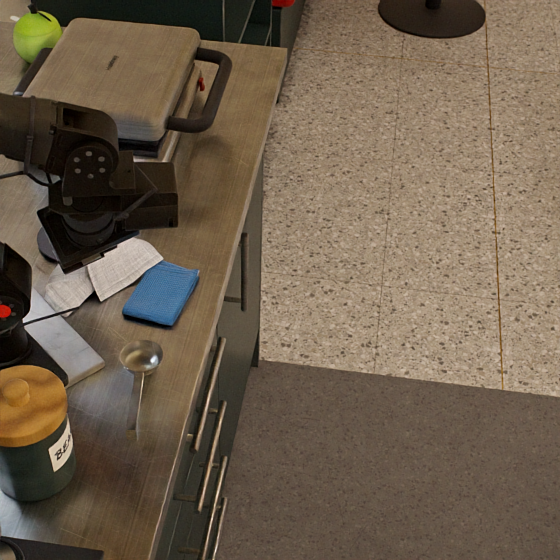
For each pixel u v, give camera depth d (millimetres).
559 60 3536
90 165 931
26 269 1079
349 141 3101
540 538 2020
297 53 3516
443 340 2447
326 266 2646
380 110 3244
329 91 3326
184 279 1259
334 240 2729
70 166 928
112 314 1223
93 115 945
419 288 2590
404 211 2838
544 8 3847
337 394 2303
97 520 997
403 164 3015
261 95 1622
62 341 1169
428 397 2304
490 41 3628
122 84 1413
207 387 1265
